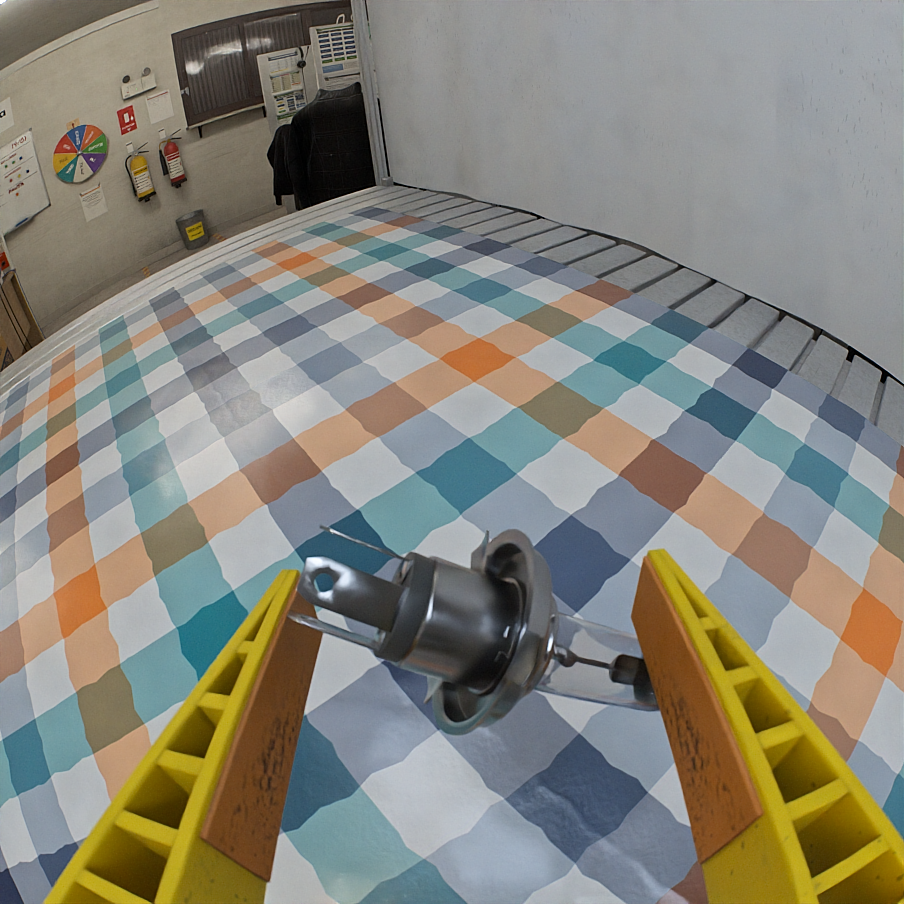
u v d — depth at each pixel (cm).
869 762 13.5
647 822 15.1
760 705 5.7
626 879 13.3
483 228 62.7
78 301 316.8
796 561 23.0
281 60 213.9
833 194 31.5
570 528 26.9
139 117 263.0
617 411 33.6
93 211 284.8
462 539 27.1
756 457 29.1
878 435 29.2
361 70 70.4
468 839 15.7
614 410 33.7
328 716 20.2
